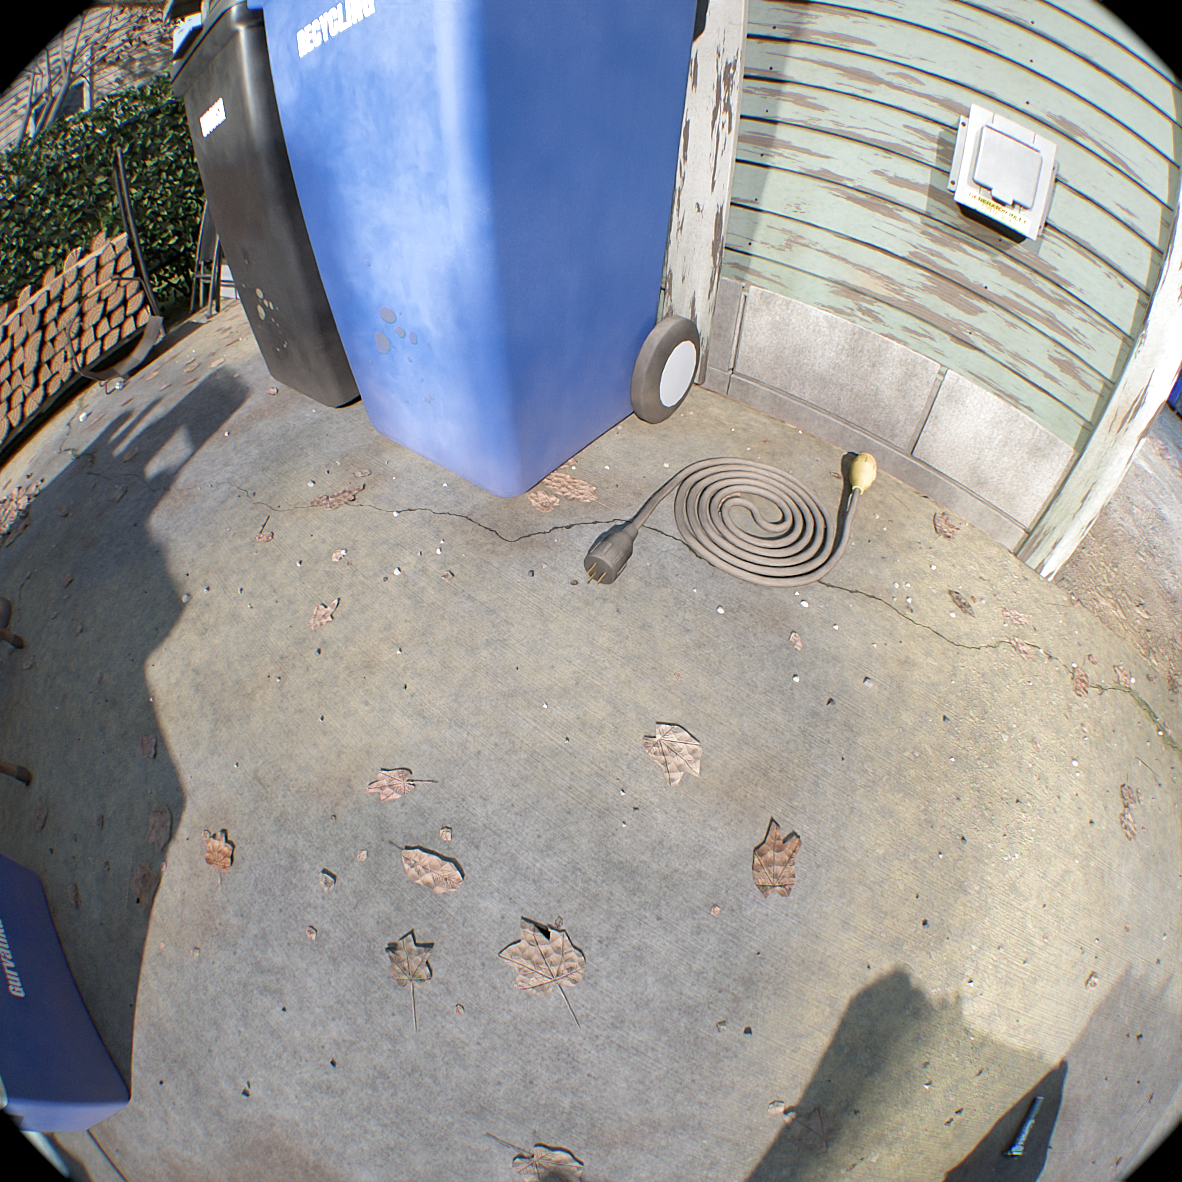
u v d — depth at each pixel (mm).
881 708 557
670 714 555
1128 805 421
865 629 629
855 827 469
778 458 848
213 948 346
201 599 633
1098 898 351
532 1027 350
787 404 896
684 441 864
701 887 439
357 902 412
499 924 413
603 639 613
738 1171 239
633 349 753
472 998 365
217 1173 142
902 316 645
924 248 535
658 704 563
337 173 403
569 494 764
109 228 1132
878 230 564
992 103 275
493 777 506
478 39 227
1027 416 586
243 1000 318
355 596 643
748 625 630
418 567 676
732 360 913
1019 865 412
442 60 239
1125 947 285
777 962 387
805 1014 349
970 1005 318
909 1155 207
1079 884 374
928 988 344
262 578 660
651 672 587
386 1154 237
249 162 450
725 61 453
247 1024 301
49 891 305
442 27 207
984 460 689
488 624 622
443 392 615
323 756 506
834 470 839
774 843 462
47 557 692
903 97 362
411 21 203
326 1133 238
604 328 658
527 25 238
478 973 381
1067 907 359
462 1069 316
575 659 596
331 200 445
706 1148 262
